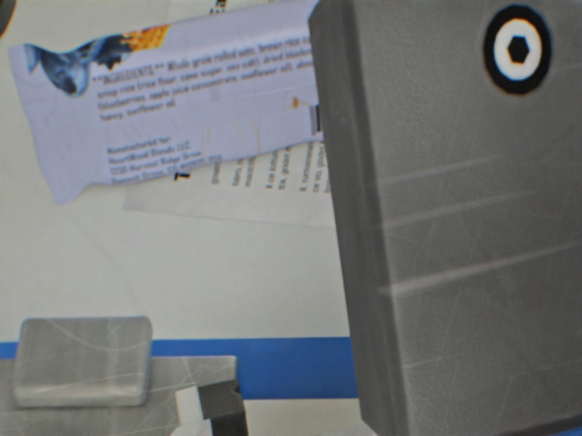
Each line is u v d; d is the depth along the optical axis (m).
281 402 0.520
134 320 0.523
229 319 0.543
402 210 0.187
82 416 0.516
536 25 0.187
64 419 0.516
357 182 0.191
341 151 0.200
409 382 0.189
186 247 0.559
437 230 0.188
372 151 0.186
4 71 0.604
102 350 0.518
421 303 0.188
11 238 0.565
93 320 0.524
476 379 0.190
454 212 0.188
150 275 0.554
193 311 0.545
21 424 0.516
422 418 0.190
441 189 0.187
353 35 0.184
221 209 0.565
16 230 0.566
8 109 0.595
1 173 0.580
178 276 0.553
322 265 0.552
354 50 0.184
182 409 0.361
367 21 0.184
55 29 0.614
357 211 0.195
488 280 0.189
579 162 0.190
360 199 0.191
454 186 0.187
